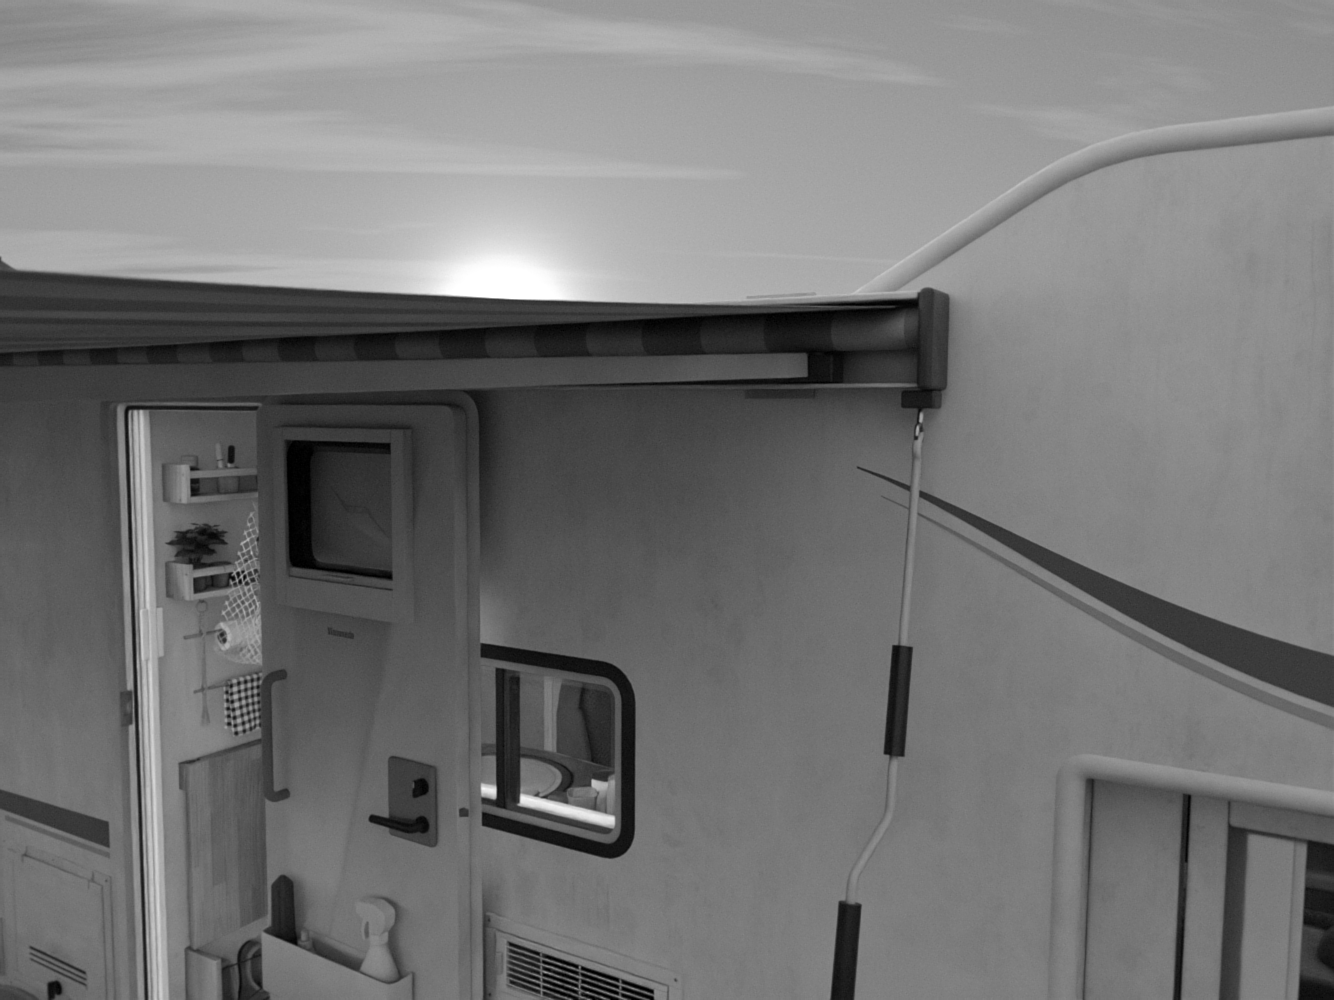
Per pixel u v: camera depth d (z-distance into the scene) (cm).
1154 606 145.2
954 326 156.5
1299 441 135.3
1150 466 144.3
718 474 178.2
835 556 168.5
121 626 269.6
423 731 205.7
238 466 301.7
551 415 195.0
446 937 206.0
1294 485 135.9
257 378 114.5
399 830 203.2
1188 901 158.0
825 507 168.8
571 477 193.6
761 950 180.2
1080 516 149.4
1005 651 155.9
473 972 207.7
